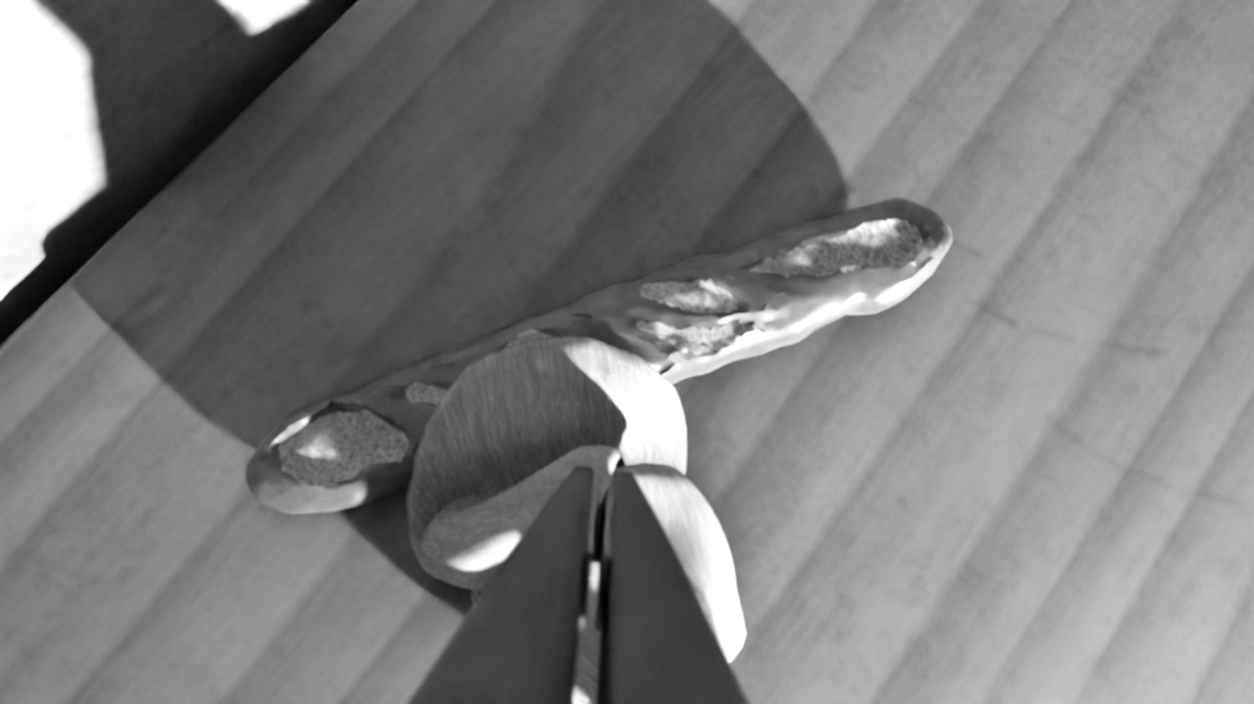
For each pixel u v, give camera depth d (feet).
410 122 0.829
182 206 0.798
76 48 0.657
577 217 0.819
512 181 0.823
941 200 0.846
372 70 0.837
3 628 0.715
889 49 0.877
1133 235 0.851
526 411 0.685
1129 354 0.825
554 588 0.332
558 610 0.317
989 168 0.856
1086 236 0.848
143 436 0.753
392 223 0.807
